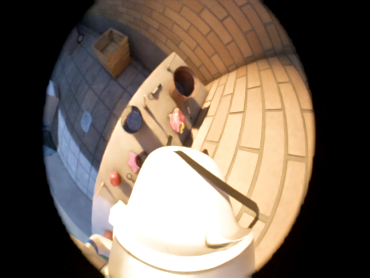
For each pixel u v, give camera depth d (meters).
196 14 0.214
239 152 0.176
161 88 0.383
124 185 0.317
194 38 0.368
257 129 0.150
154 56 0.688
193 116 0.470
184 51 0.498
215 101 0.401
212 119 0.351
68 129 0.369
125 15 0.241
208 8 0.151
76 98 0.433
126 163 0.325
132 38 0.530
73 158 0.430
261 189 0.084
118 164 0.307
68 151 0.361
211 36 0.298
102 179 0.261
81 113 0.526
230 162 0.188
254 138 0.151
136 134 0.344
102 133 0.727
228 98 0.320
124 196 0.314
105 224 0.222
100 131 0.711
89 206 0.436
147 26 0.380
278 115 0.092
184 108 0.443
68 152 0.361
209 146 0.288
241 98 0.247
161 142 0.397
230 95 0.317
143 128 0.357
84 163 0.561
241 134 0.197
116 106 0.801
